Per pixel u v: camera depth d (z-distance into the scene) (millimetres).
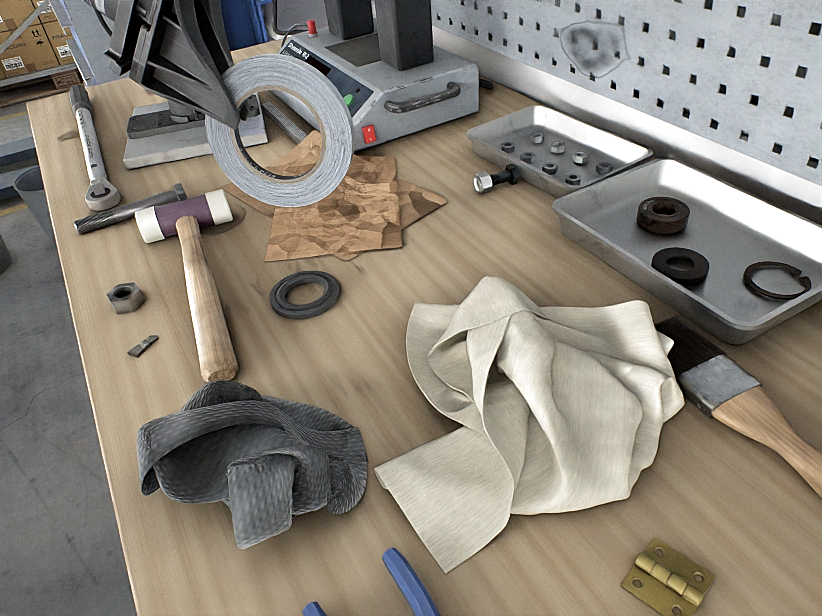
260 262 691
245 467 395
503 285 577
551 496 419
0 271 2335
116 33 461
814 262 601
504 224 705
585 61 806
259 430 440
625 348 520
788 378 499
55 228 789
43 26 3635
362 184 801
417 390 525
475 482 441
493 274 637
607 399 468
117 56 472
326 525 436
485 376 474
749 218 650
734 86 638
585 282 614
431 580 399
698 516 416
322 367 556
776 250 624
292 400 529
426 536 421
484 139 847
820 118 575
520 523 424
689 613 368
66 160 945
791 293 573
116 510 461
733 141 663
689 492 430
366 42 992
